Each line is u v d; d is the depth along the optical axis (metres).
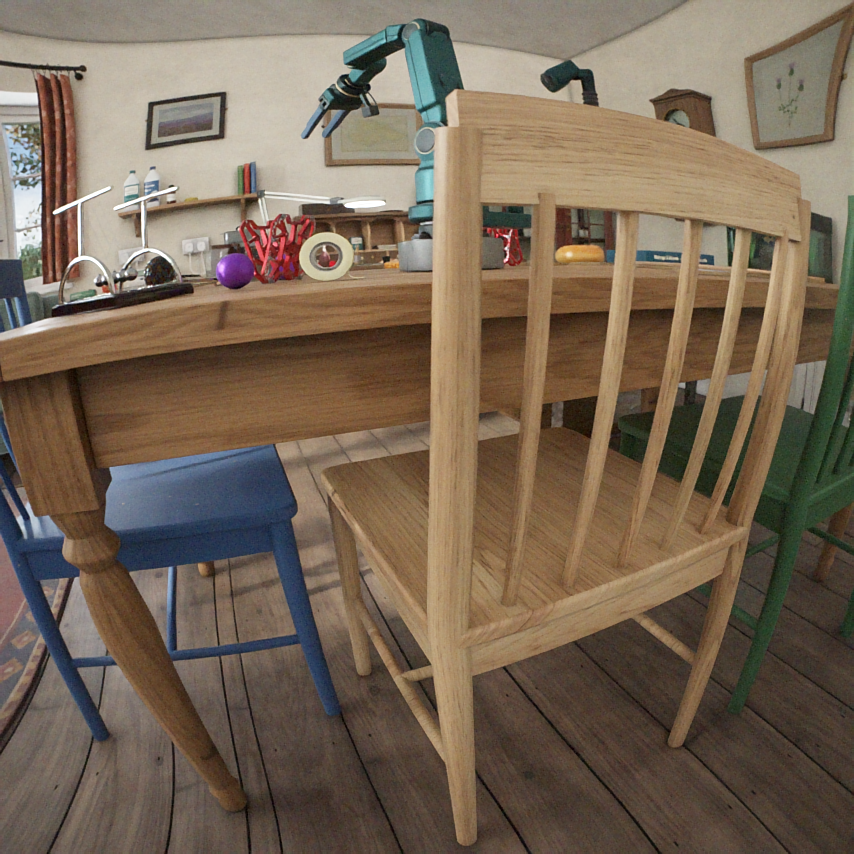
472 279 0.296
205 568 1.226
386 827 0.550
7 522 0.530
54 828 0.530
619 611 0.501
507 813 0.567
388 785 0.635
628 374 0.564
